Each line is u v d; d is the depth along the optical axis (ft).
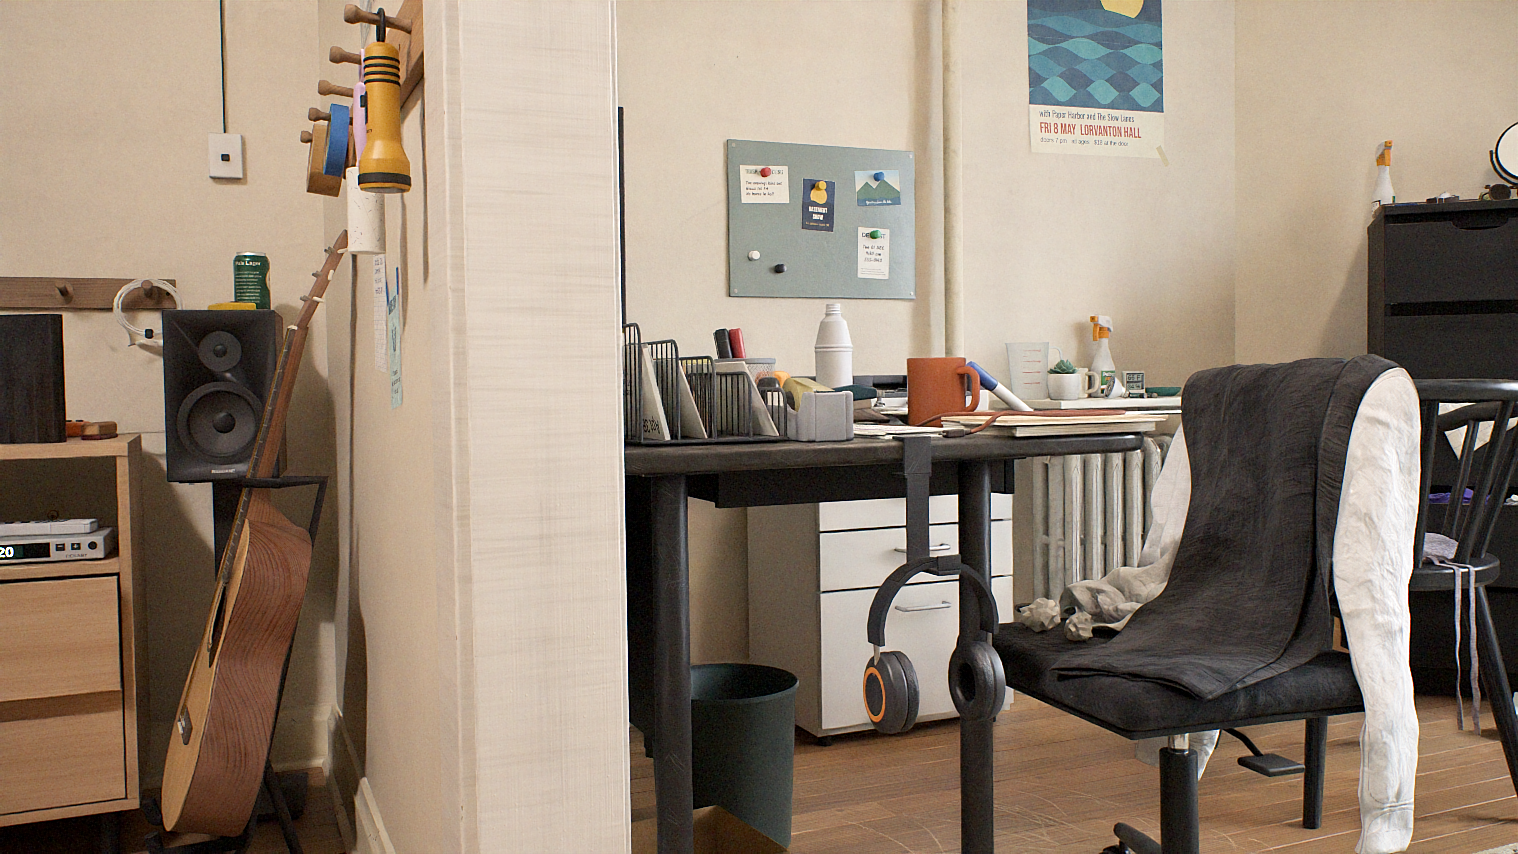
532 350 3.977
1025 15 11.013
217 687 6.185
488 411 3.927
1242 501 5.660
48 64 8.049
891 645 9.068
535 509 3.995
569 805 4.066
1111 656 5.042
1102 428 4.958
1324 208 11.738
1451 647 9.916
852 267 10.356
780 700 6.891
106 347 8.225
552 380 4.005
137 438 7.739
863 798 7.898
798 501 5.321
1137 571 6.019
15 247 8.004
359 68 5.015
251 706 6.219
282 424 6.682
